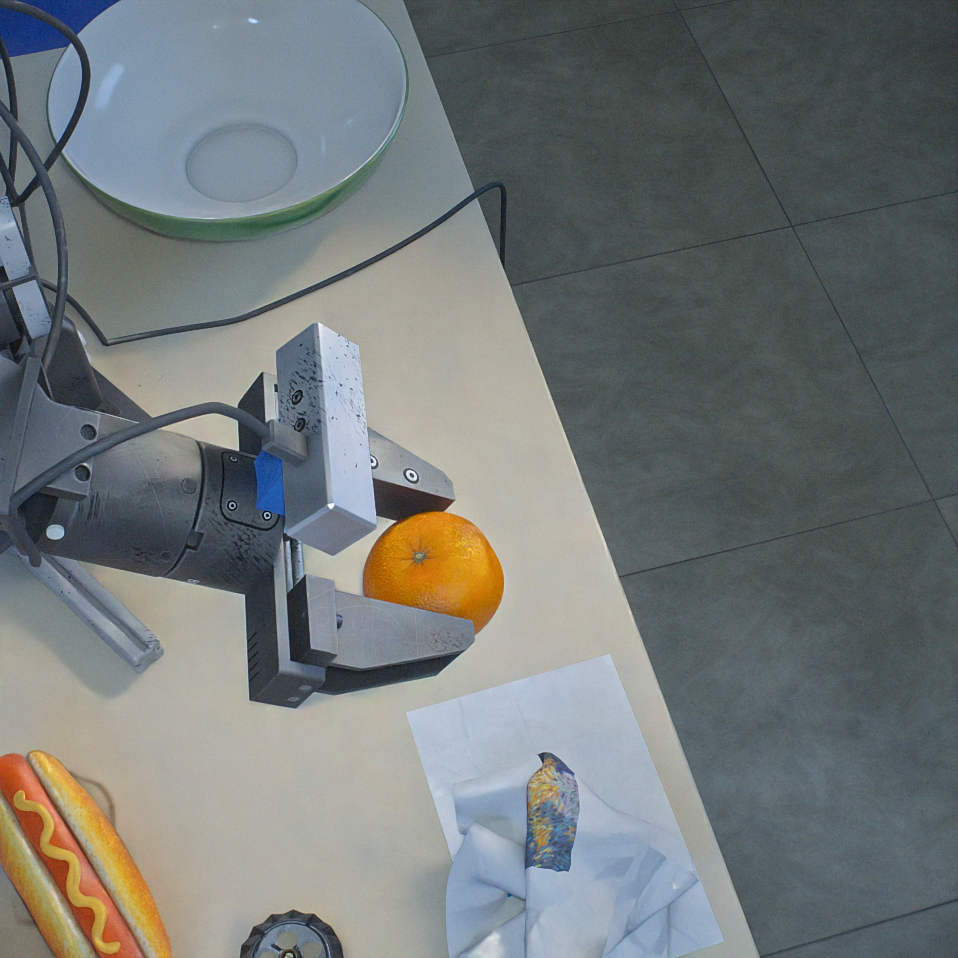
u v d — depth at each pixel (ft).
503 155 6.962
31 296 2.682
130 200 3.362
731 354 6.334
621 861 2.517
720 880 2.661
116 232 3.489
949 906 5.064
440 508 2.225
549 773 2.526
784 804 5.262
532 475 3.124
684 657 5.571
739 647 5.593
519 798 2.613
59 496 1.781
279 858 2.684
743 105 7.140
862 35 7.407
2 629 2.931
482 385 3.249
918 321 6.429
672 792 2.750
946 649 5.586
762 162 6.937
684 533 5.860
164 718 2.830
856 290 6.522
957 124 7.073
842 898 5.081
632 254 6.635
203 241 3.473
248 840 2.702
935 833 5.203
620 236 6.692
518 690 2.860
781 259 6.618
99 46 3.495
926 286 6.534
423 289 3.394
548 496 3.096
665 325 6.419
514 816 2.637
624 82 7.224
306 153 3.545
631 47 7.358
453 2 7.537
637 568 5.776
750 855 5.163
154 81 3.587
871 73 7.260
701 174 6.896
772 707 5.462
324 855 2.687
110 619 2.881
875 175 6.893
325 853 2.689
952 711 5.451
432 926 2.617
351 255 3.449
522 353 3.296
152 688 2.863
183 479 1.876
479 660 2.895
